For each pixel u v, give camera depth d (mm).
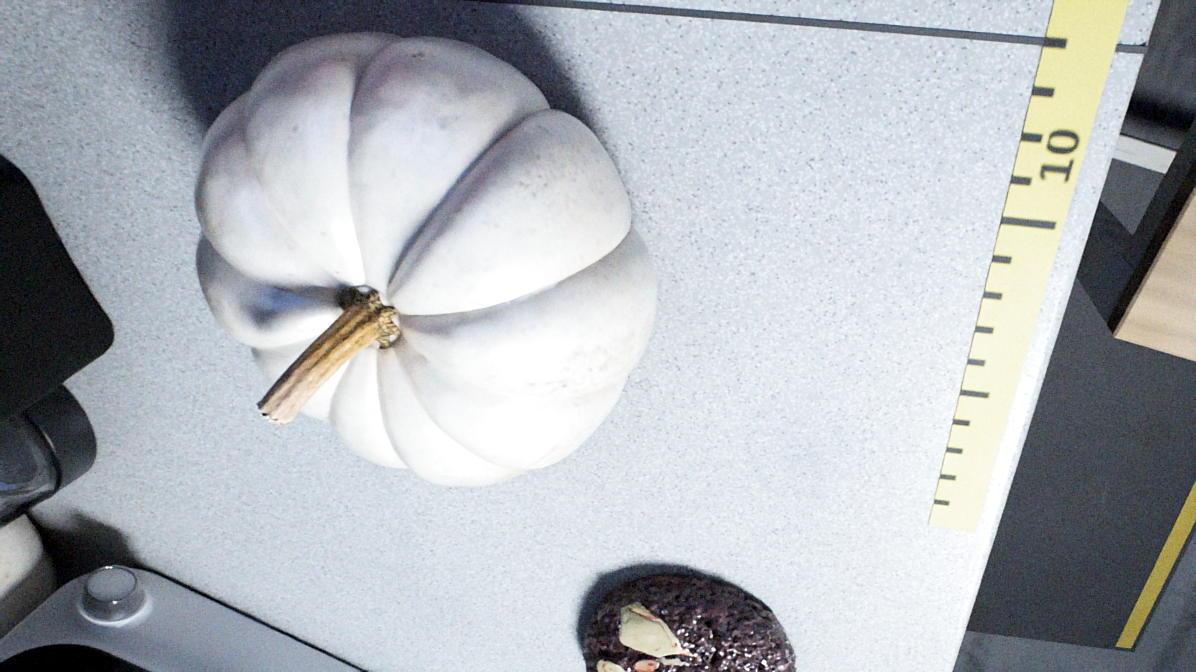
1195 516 1274
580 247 163
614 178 176
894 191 196
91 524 309
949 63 178
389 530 290
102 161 218
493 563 293
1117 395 1167
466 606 309
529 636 315
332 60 151
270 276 160
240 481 285
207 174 154
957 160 190
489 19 185
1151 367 1134
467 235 150
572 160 161
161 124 210
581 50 186
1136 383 1152
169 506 297
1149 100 936
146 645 303
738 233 208
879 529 260
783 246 208
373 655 336
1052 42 173
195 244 230
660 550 278
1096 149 185
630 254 179
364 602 316
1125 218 1018
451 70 153
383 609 317
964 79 180
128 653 298
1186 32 891
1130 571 1357
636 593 281
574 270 165
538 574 293
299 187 152
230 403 264
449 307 158
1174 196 345
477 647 323
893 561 268
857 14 175
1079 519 1307
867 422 237
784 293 216
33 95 209
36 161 220
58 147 217
